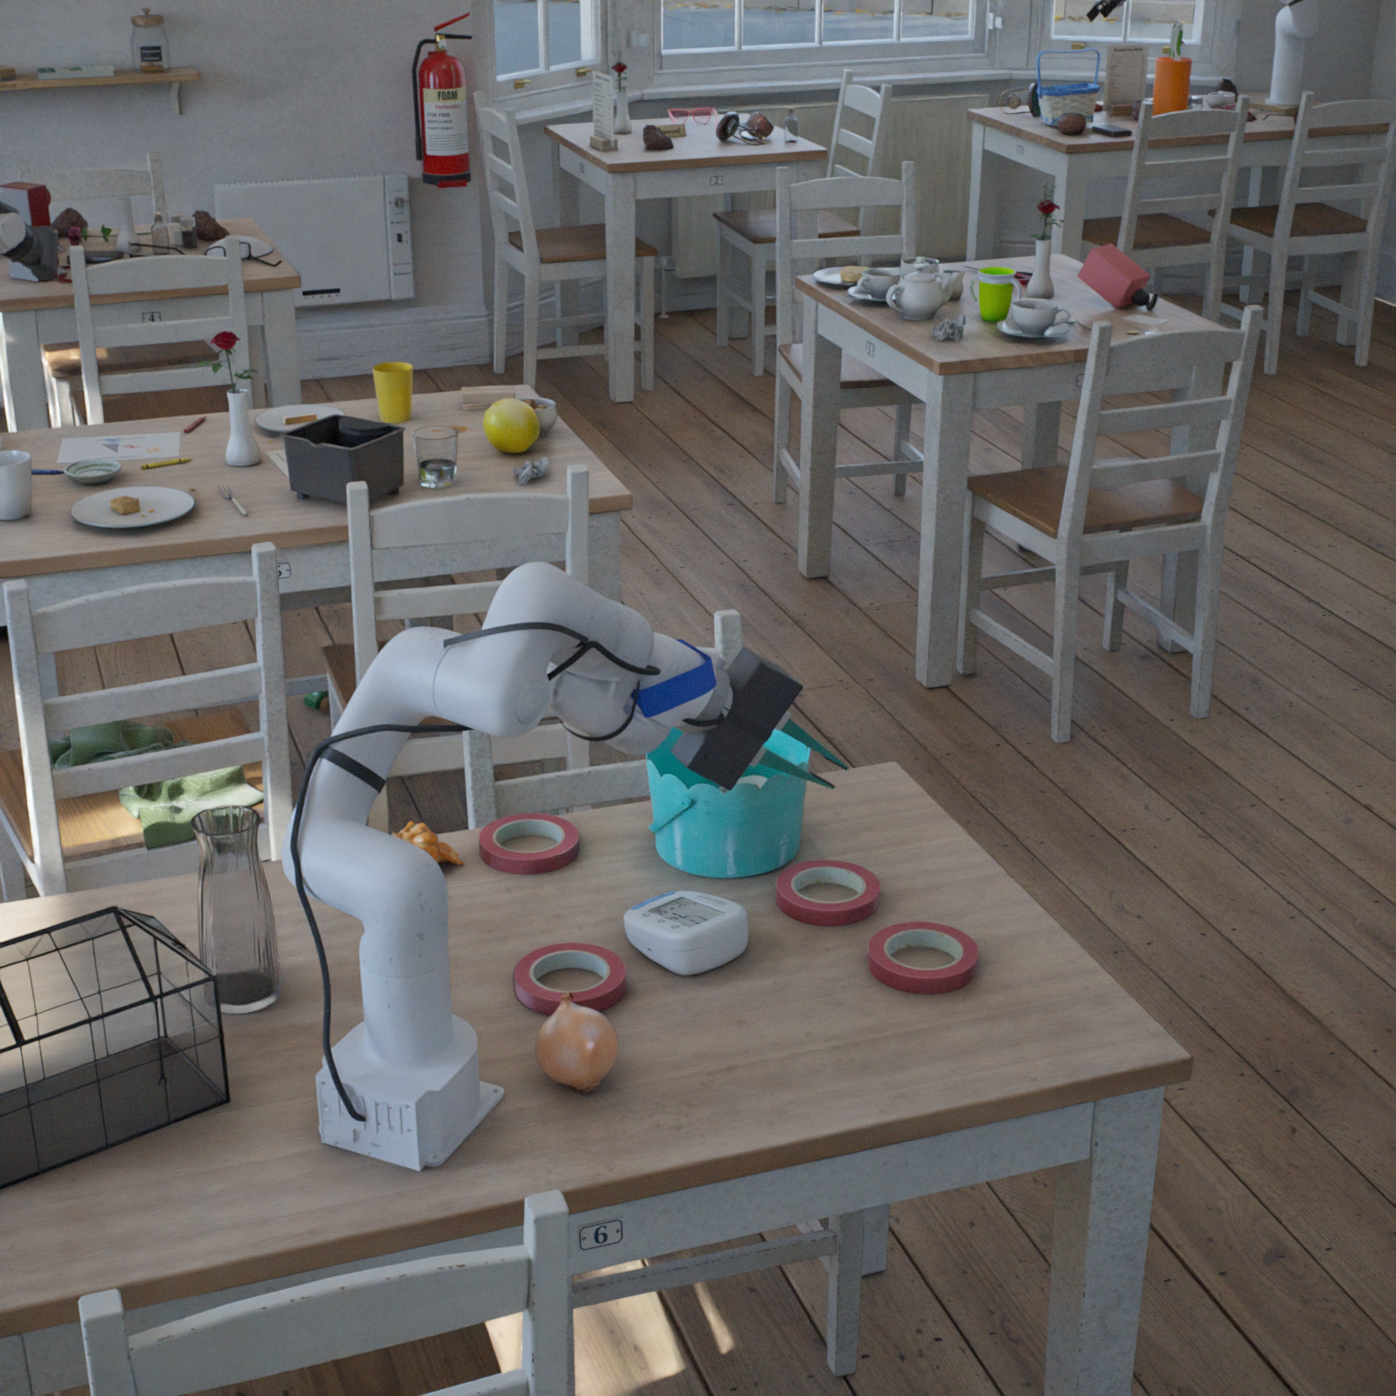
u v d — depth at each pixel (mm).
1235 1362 2784
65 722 2981
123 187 5723
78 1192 1913
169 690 3022
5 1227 1868
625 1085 2060
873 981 2229
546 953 2243
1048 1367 2325
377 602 3326
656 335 7451
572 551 3354
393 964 1908
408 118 6744
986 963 2260
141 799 3222
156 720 4585
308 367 6938
